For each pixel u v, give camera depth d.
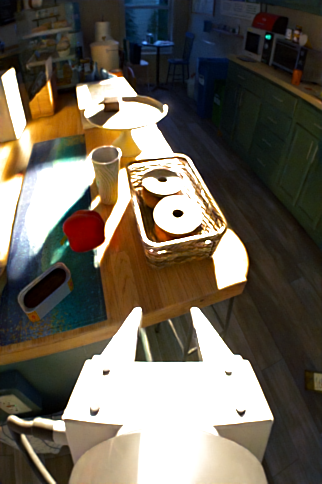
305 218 1.858
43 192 0.638
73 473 0.076
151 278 0.466
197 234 0.497
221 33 3.333
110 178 0.556
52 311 0.409
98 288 0.446
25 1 3.169
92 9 3.662
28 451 0.116
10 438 0.567
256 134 2.322
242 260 0.857
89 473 0.068
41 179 0.680
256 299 1.533
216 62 3.045
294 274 1.669
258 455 0.109
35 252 0.496
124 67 4.478
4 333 0.375
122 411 0.114
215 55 3.640
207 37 3.743
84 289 0.443
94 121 0.688
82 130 0.911
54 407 0.669
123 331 0.203
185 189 0.638
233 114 2.629
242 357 1.285
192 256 0.471
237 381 0.130
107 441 0.076
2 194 0.636
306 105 1.628
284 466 0.913
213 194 2.270
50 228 0.544
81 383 0.130
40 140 0.859
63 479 0.878
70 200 0.616
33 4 0.957
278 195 2.262
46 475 0.115
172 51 4.545
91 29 3.867
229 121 2.736
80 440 0.109
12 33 3.400
